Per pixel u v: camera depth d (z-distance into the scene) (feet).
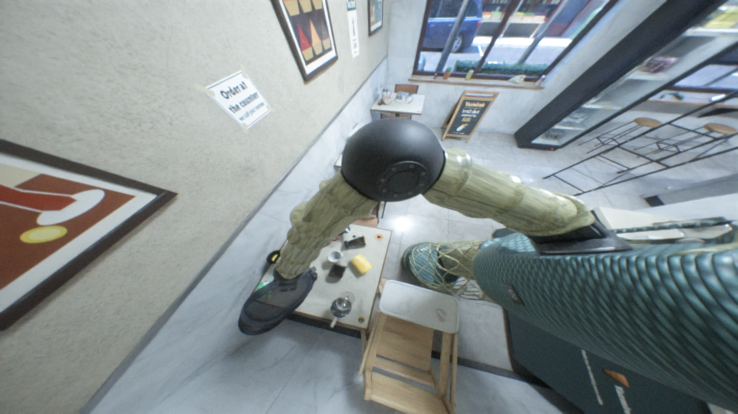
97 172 0.942
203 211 1.602
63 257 0.925
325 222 0.592
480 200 0.569
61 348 1.029
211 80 1.378
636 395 1.988
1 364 0.863
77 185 0.905
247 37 1.548
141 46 1.003
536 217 0.764
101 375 1.236
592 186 6.756
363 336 3.029
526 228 0.938
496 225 5.735
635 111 6.826
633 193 6.527
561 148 7.650
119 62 0.947
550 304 0.976
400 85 7.156
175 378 1.801
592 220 0.906
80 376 1.137
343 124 4.262
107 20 0.879
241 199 1.972
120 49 0.939
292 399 2.030
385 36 5.597
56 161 0.822
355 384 2.444
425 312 2.412
